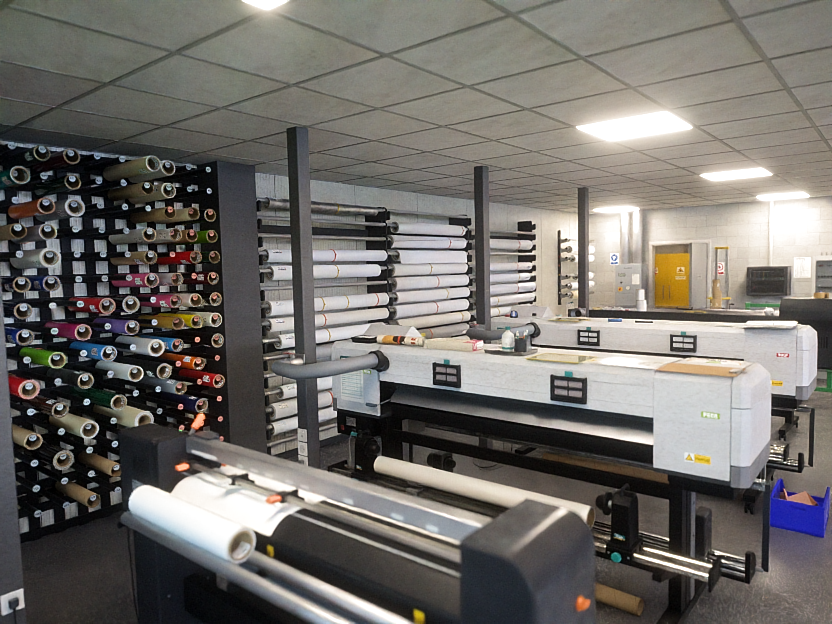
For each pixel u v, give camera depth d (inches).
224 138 158.45
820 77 117.06
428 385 140.64
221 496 85.17
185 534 76.22
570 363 118.77
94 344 157.55
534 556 54.49
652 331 185.34
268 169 208.95
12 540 102.13
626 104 133.79
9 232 135.93
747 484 100.30
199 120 139.07
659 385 107.31
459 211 311.68
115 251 175.70
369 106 129.81
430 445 148.72
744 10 84.68
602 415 119.52
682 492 110.15
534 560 54.13
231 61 100.37
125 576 141.29
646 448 113.33
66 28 85.29
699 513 128.05
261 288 204.29
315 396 153.91
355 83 113.85
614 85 119.23
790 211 355.98
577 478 124.56
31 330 151.31
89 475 150.63
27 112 128.69
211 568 71.91
